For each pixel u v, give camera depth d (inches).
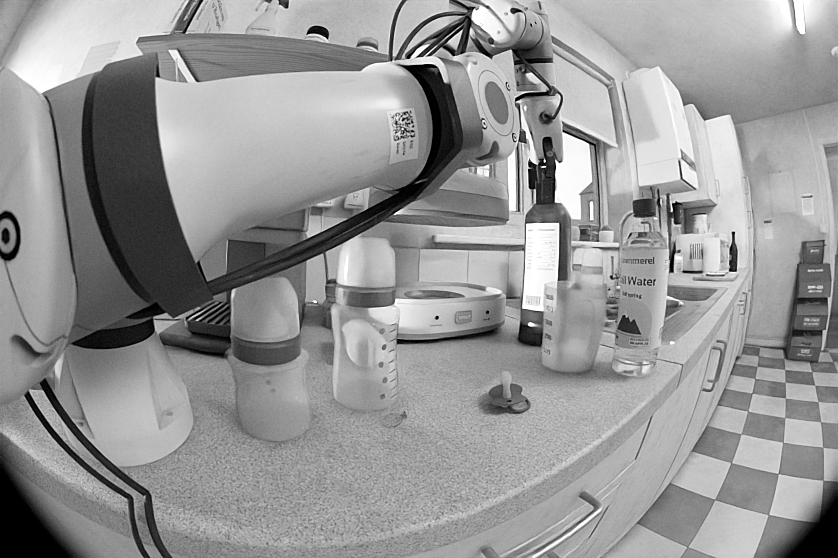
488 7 9.73
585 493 6.61
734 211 49.93
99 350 2.89
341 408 8.45
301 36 25.24
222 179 2.80
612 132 52.16
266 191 3.40
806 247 34.59
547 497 4.96
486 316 18.33
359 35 28.05
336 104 3.92
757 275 58.33
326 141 3.84
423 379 11.58
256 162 3.11
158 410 3.91
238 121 2.85
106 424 2.15
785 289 44.34
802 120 35.32
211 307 12.89
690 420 15.87
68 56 10.30
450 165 5.71
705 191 50.64
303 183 3.85
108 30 13.52
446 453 6.36
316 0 25.97
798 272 36.69
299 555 2.34
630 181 50.04
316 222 24.91
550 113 14.03
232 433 5.43
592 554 9.19
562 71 46.27
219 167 2.73
